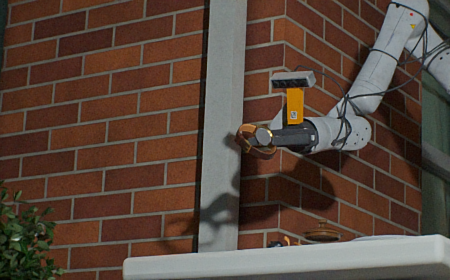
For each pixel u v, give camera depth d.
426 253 1.851
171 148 3.163
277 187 2.959
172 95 3.203
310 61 3.157
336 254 1.935
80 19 3.451
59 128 3.395
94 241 3.229
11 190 3.440
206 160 3.003
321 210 3.122
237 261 2.034
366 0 3.484
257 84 3.064
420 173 3.675
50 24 3.512
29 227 2.815
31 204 3.385
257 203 2.979
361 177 3.334
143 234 3.146
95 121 3.328
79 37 3.436
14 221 2.868
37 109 3.459
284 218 2.960
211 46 3.079
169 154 3.162
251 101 3.061
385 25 2.644
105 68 3.354
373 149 3.416
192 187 3.097
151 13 3.311
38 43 3.521
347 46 3.348
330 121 2.490
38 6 3.558
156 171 3.172
